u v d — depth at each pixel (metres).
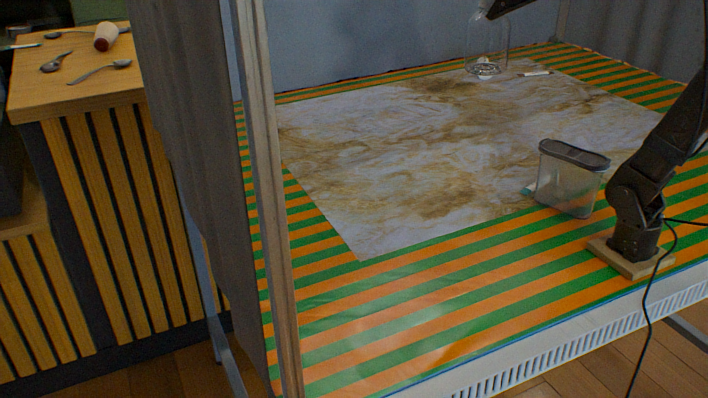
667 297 0.783
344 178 1.077
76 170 1.405
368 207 0.988
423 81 1.510
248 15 0.377
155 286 1.670
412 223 0.943
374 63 1.551
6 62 3.189
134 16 1.112
